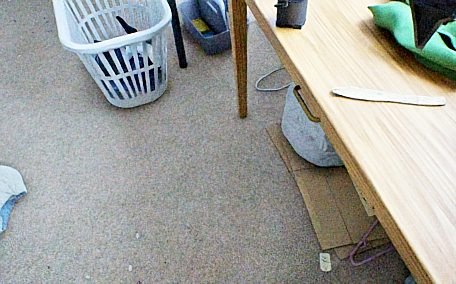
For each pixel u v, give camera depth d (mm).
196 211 1410
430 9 463
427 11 493
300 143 1421
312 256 1279
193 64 1923
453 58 635
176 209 1420
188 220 1389
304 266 1260
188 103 1756
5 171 1435
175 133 1649
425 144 587
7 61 2031
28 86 1897
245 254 1297
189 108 1736
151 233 1366
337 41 752
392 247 1258
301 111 1377
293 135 1460
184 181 1494
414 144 588
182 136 1636
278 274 1249
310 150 1387
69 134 1683
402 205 526
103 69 1689
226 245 1321
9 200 1460
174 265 1289
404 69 691
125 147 1618
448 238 493
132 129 1678
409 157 574
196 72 1884
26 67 1990
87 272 1292
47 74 1944
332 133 633
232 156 1555
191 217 1396
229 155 1559
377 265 1247
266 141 1591
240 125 1654
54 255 1337
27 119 1756
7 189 1408
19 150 1644
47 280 1284
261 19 840
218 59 1935
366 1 830
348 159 600
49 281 1281
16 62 2021
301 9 755
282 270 1256
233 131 1636
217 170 1517
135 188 1488
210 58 1943
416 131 603
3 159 1619
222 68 1890
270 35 810
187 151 1585
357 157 580
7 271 1312
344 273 1238
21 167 1586
